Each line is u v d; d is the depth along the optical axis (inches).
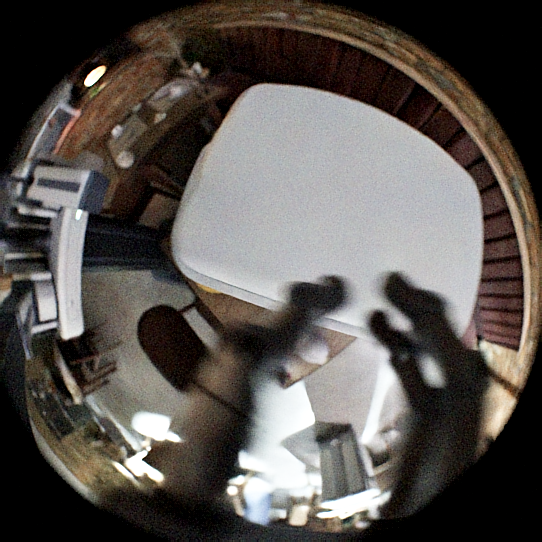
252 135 5.22
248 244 5.48
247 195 5.39
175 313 27.79
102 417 83.30
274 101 4.96
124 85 27.94
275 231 5.33
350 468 26.26
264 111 5.06
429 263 4.52
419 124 13.74
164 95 21.56
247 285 5.70
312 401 50.49
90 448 53.50
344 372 48.35
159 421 63.93
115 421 76.95
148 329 21.81
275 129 5.08
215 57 29.70
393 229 4.72
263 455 55.63
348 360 47.99
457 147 9.80
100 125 39.01
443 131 10.23
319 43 9.78
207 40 18.20
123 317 60.87
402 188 4.52
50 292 9.43
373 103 18.24
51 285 9.80
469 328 23.94
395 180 4.55
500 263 11.06
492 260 13.66
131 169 23.17
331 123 4.72
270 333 2.03
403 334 2.36
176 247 6.09
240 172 5.38
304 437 51.89
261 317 20.92
